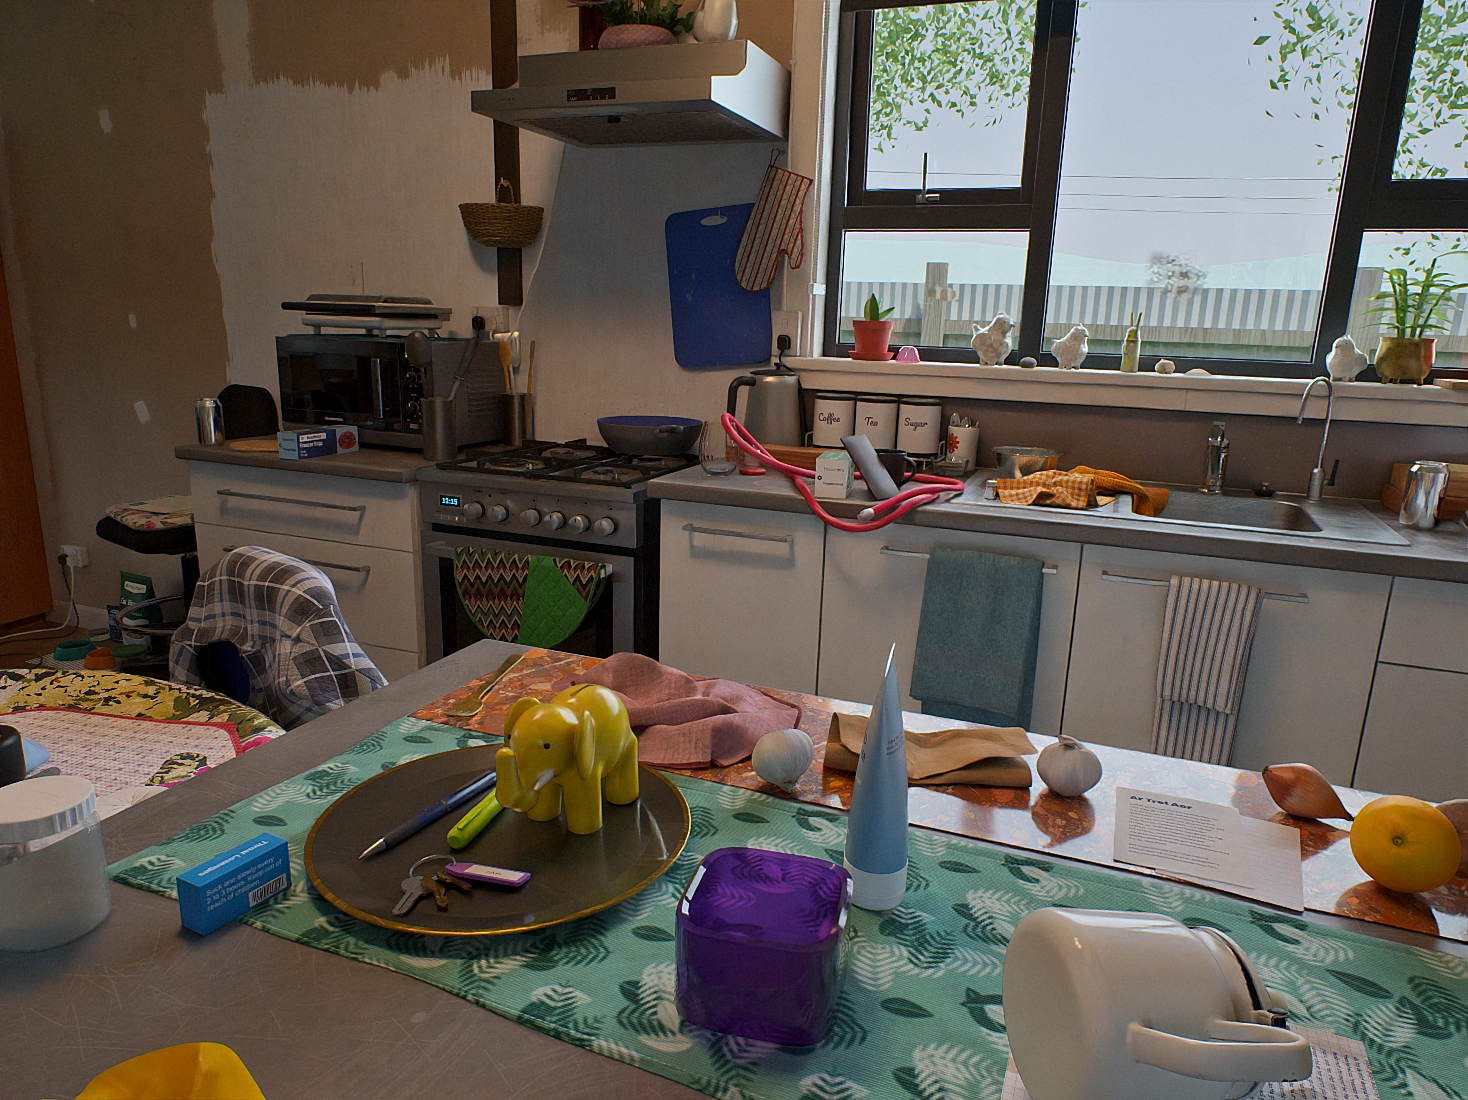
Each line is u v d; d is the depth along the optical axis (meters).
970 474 2.357
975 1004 0.552
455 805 0.737
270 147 3.063
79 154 3.363
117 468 3.631
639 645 2.308
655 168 2.617
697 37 2.264
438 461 2.516
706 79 2.015
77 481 3.728
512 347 2.899
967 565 1.873
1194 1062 0.400
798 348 2.534
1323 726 1.750
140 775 1.106
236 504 2.625
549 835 0.706
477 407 2.761
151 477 3.576
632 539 2.211
